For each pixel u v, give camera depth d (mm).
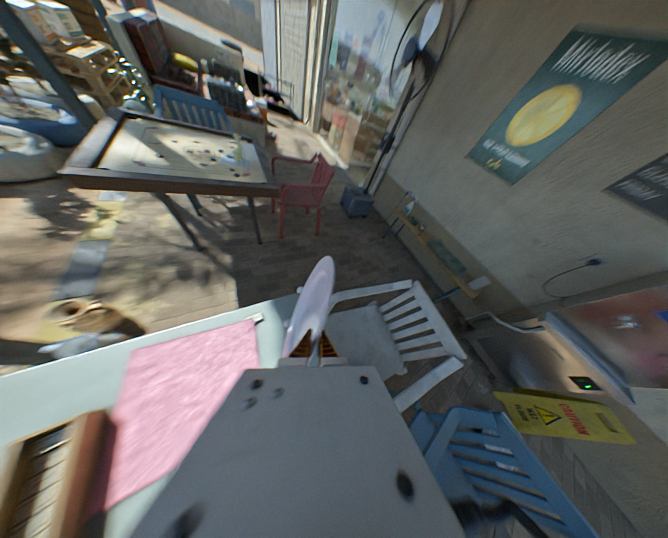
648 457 1042
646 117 843
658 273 864
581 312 990
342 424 71
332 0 2795
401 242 2458
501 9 1182
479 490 620
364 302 1519
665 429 973
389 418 77
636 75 840
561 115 1063
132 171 683
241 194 895
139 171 697
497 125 1334
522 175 1275
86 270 922
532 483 487
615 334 901
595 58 923
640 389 1020
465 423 613
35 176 1091
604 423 988
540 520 488
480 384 1423
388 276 1869
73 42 1752
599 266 1062
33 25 1436
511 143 1288
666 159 822
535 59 1104
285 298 529
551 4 1006
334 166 3413
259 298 1193
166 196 869
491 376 1522
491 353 1403
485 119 1392
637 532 1127
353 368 112
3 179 1010
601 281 1067
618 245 989
